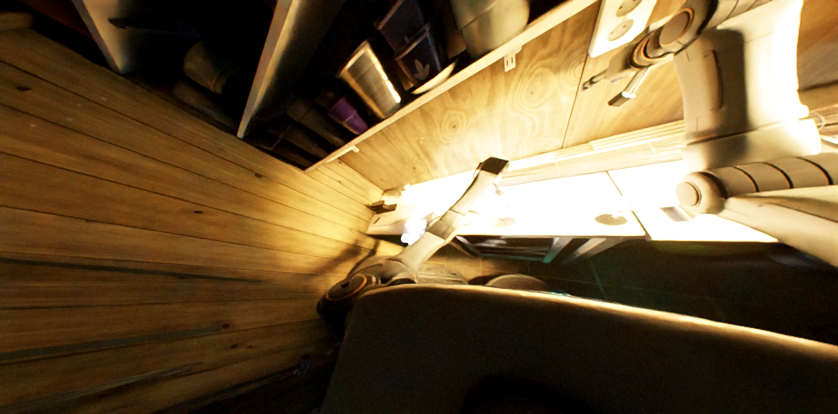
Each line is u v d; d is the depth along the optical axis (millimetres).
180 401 498
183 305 521
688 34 195
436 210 919
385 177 1197
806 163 166
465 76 333
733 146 191
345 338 127
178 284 518
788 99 171
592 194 545
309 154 768
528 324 75
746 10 172
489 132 693
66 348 367
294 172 837
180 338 515
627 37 368
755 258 755
